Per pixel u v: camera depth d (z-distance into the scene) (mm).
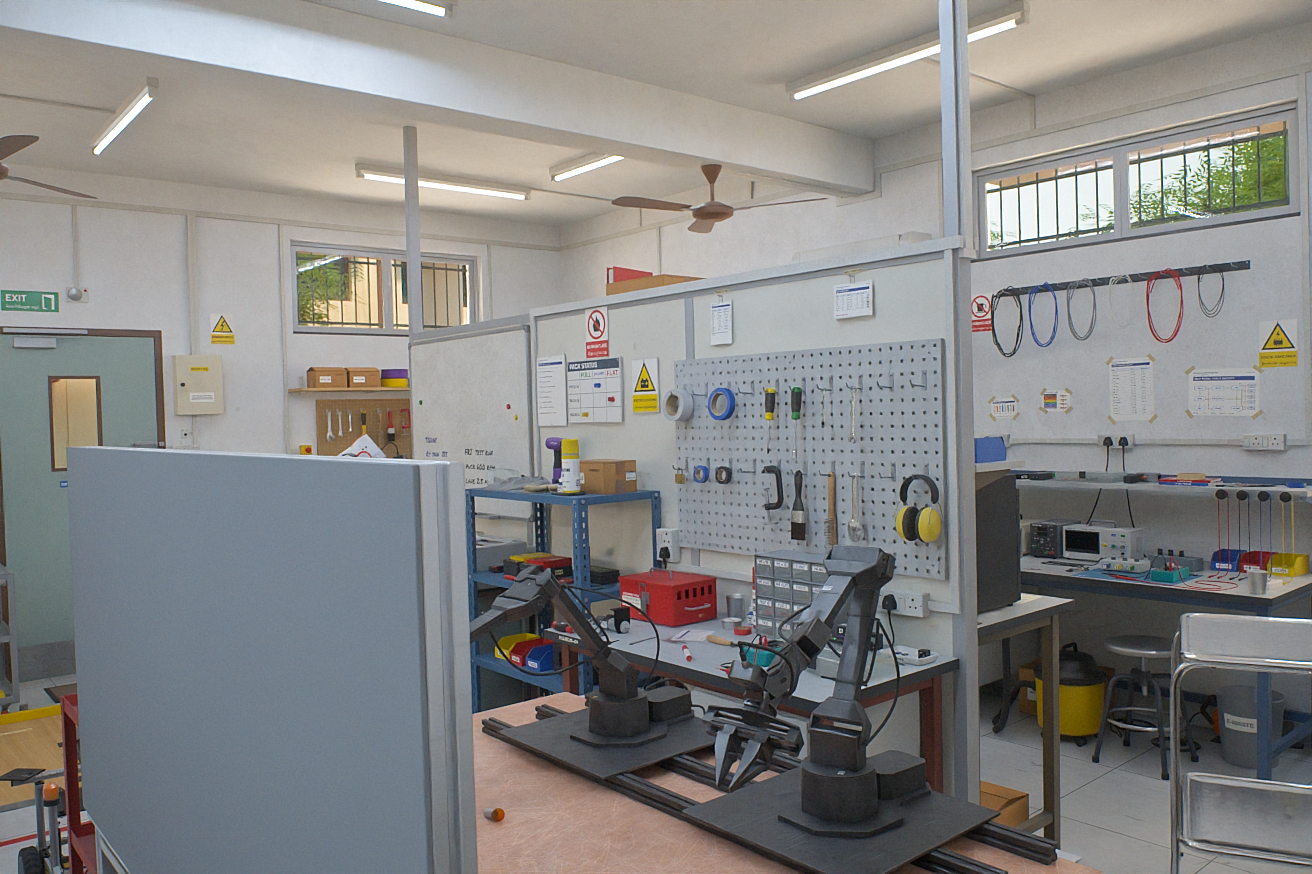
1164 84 4557
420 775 787
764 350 3369
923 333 2886
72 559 1857
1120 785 3858
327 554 914
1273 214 4304
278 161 5942
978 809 1678
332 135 5435
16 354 5805
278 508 1007
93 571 1714
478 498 4829
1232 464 4397
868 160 5791
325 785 940
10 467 5786
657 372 3785
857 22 4031
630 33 4091
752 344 3411
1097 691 4311
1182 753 4182
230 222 6586
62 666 5956
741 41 4212
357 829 886
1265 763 3683
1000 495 3115
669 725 2175
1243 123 4380
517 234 8016
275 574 1021
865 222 5890
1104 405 4833
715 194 6850
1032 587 4991
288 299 6836
